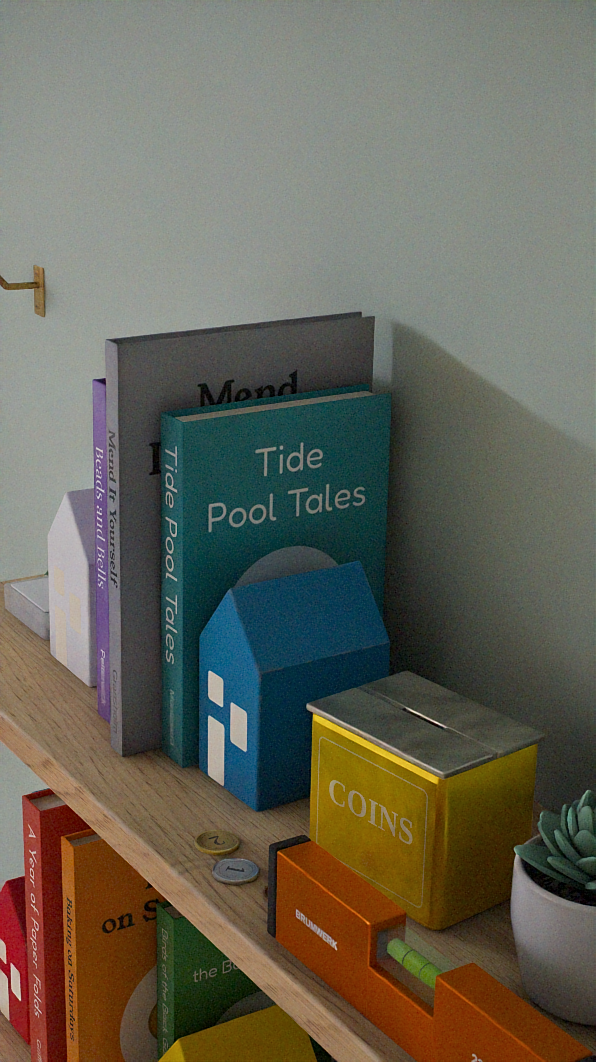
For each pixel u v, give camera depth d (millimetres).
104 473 1064
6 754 1758
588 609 967
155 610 1054
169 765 1063
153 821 997
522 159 955
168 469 1014
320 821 945
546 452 976
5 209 1552
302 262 1157
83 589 1148
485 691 1059
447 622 1082
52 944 1220
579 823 815
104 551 1081
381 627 1029
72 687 1166
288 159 1152
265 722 993
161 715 1078
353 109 1081
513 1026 733
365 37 1059
